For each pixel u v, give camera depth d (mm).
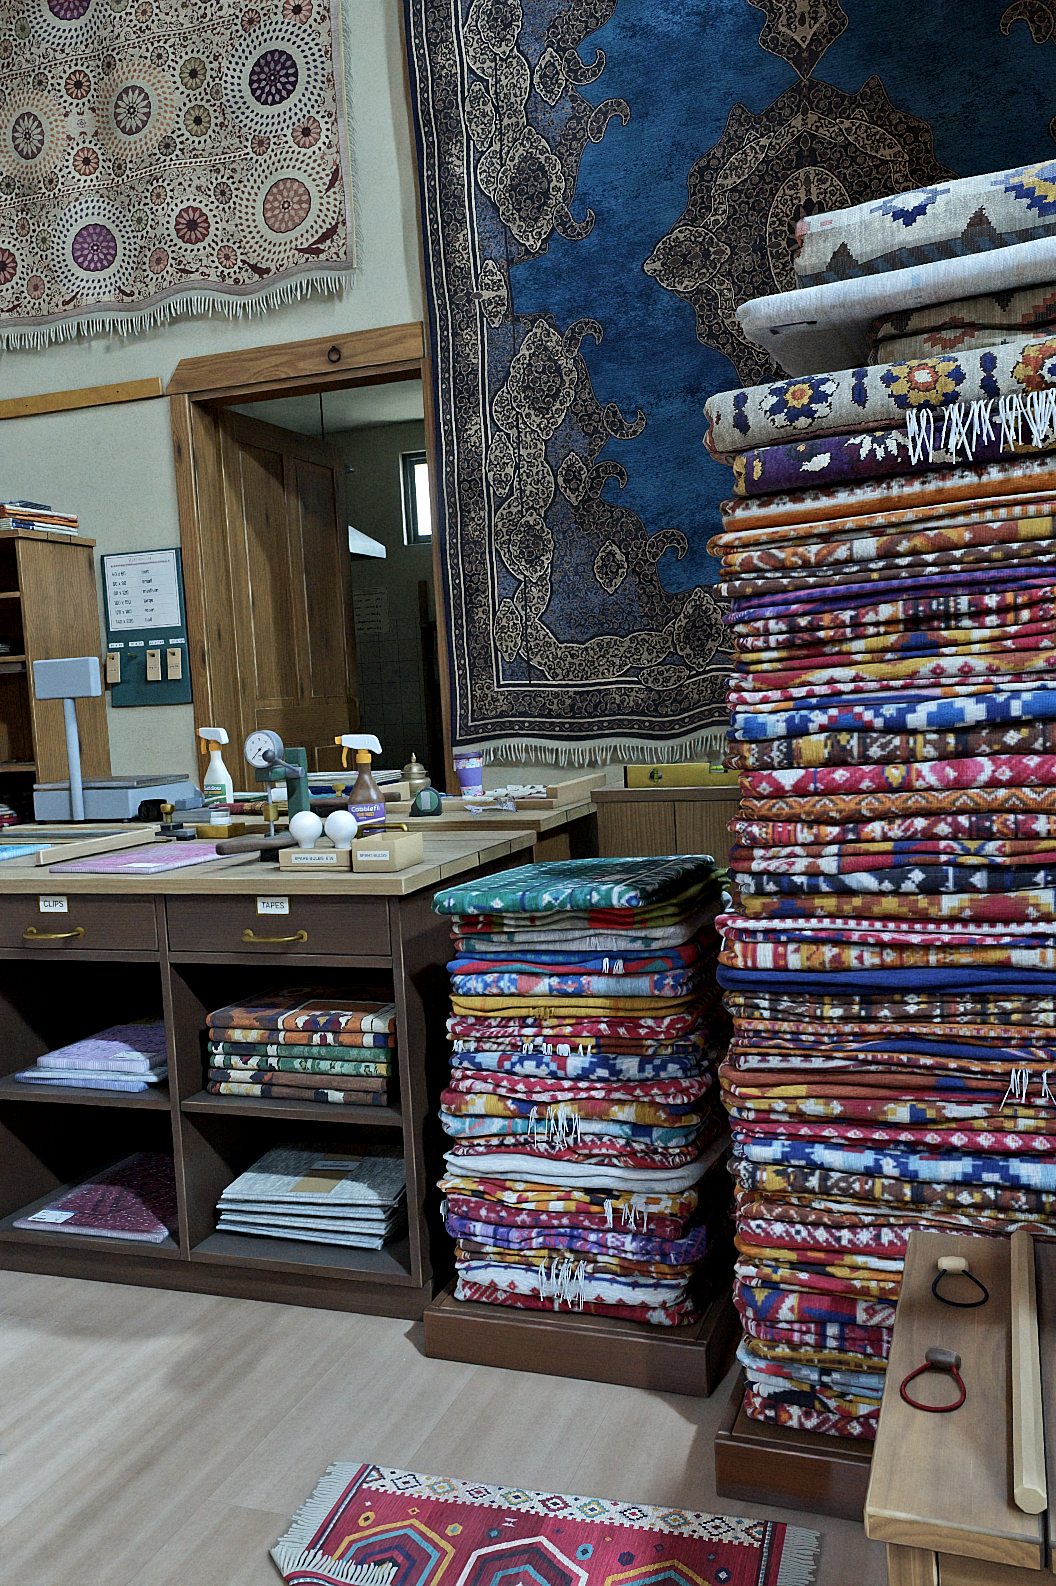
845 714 1639
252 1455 1929
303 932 2265
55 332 5313
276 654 5692
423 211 4665
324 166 4779
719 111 4259
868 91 4108
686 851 2963
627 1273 2079
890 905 1634
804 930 1688
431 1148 2298
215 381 5059
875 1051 1683
